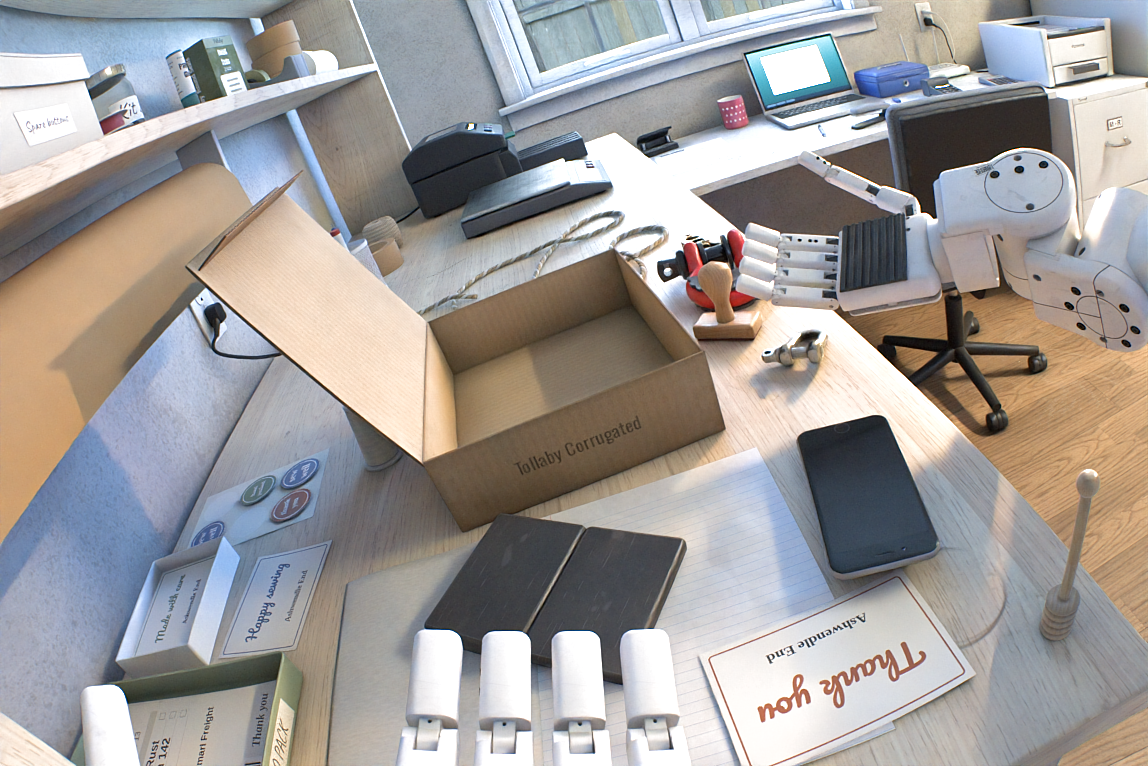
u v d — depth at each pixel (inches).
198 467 31.79
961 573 13.51
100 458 23.98
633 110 83.65
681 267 29.76
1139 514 46.45
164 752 15.11
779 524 16.89
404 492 23.86
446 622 16.53
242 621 20.16
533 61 81.85
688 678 13.92
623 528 18.73
